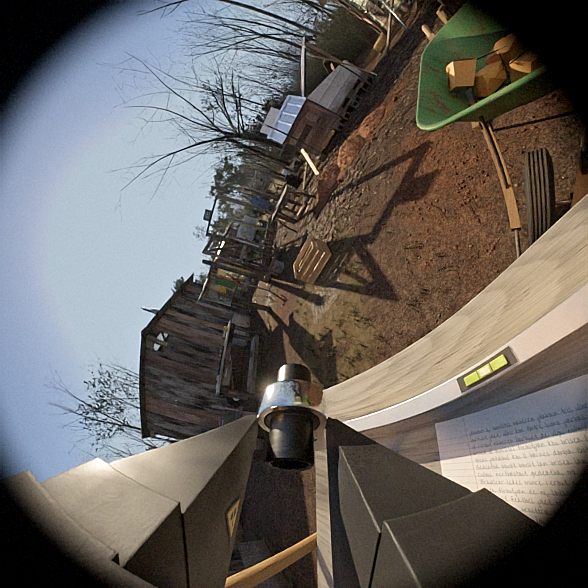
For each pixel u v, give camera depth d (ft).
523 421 0.212
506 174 1.035
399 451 0.571
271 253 15.809
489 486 0.200
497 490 0.176
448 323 0.615
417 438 0.531
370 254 5.049
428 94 1.185
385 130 5.071
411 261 3.560
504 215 1.533
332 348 5.533
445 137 2.549
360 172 6.422
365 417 0.694
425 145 3.206
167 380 14.566
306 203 13.034
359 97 7.674
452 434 0.404
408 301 3.423
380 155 5.283
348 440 0.182
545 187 0.565
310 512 3.059
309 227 10.822
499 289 0.411
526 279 0.312
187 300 21.145
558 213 0.792
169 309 19.263
